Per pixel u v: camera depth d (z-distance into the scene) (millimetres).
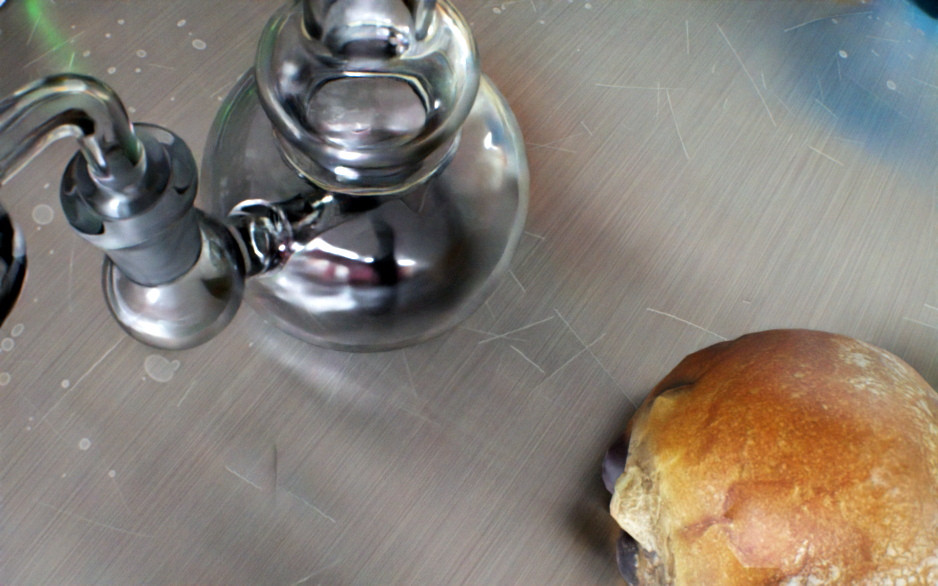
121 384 197
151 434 193
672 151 248
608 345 219
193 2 245
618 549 189
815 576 150
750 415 162
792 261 239
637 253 232
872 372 166
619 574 197
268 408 200
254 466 194
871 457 150
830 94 269
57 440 189
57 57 231
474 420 206
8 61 228
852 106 269
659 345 222
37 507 182
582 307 223
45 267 205
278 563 186
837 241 245
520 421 208
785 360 171
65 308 202
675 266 232
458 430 205
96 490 186
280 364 205
